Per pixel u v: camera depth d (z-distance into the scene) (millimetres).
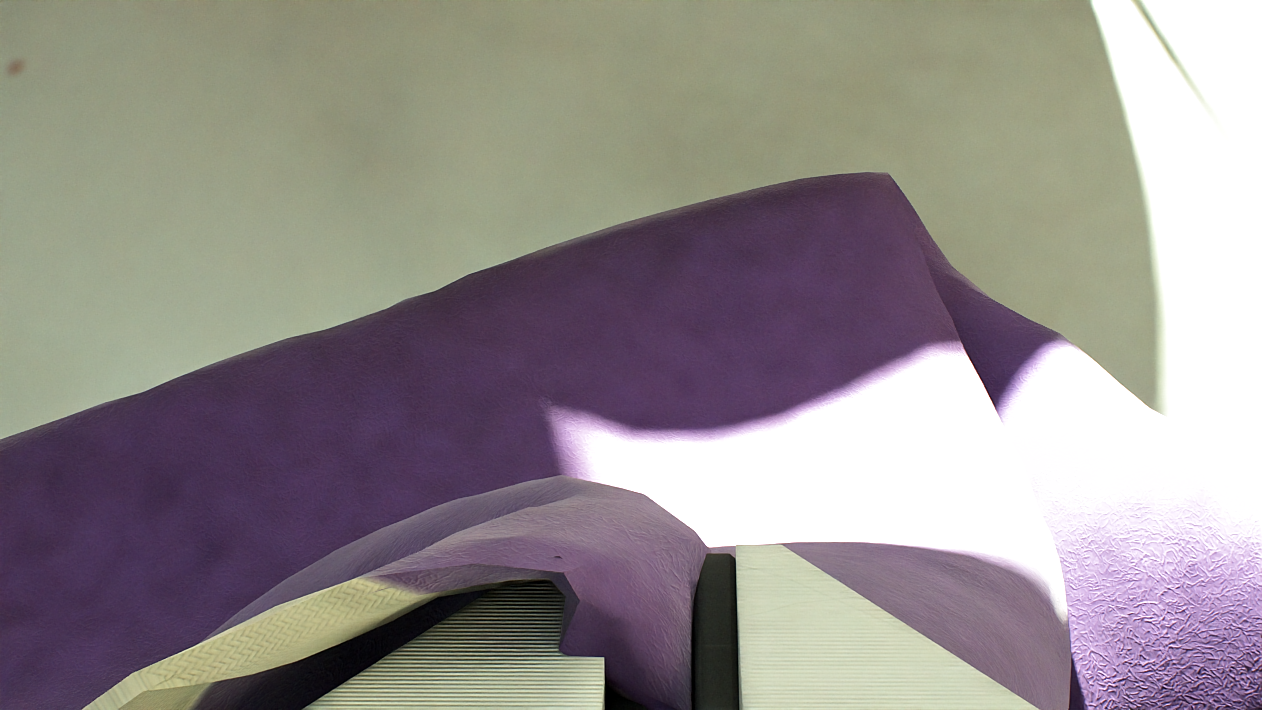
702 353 292
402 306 300
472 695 142
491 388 291
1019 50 314
